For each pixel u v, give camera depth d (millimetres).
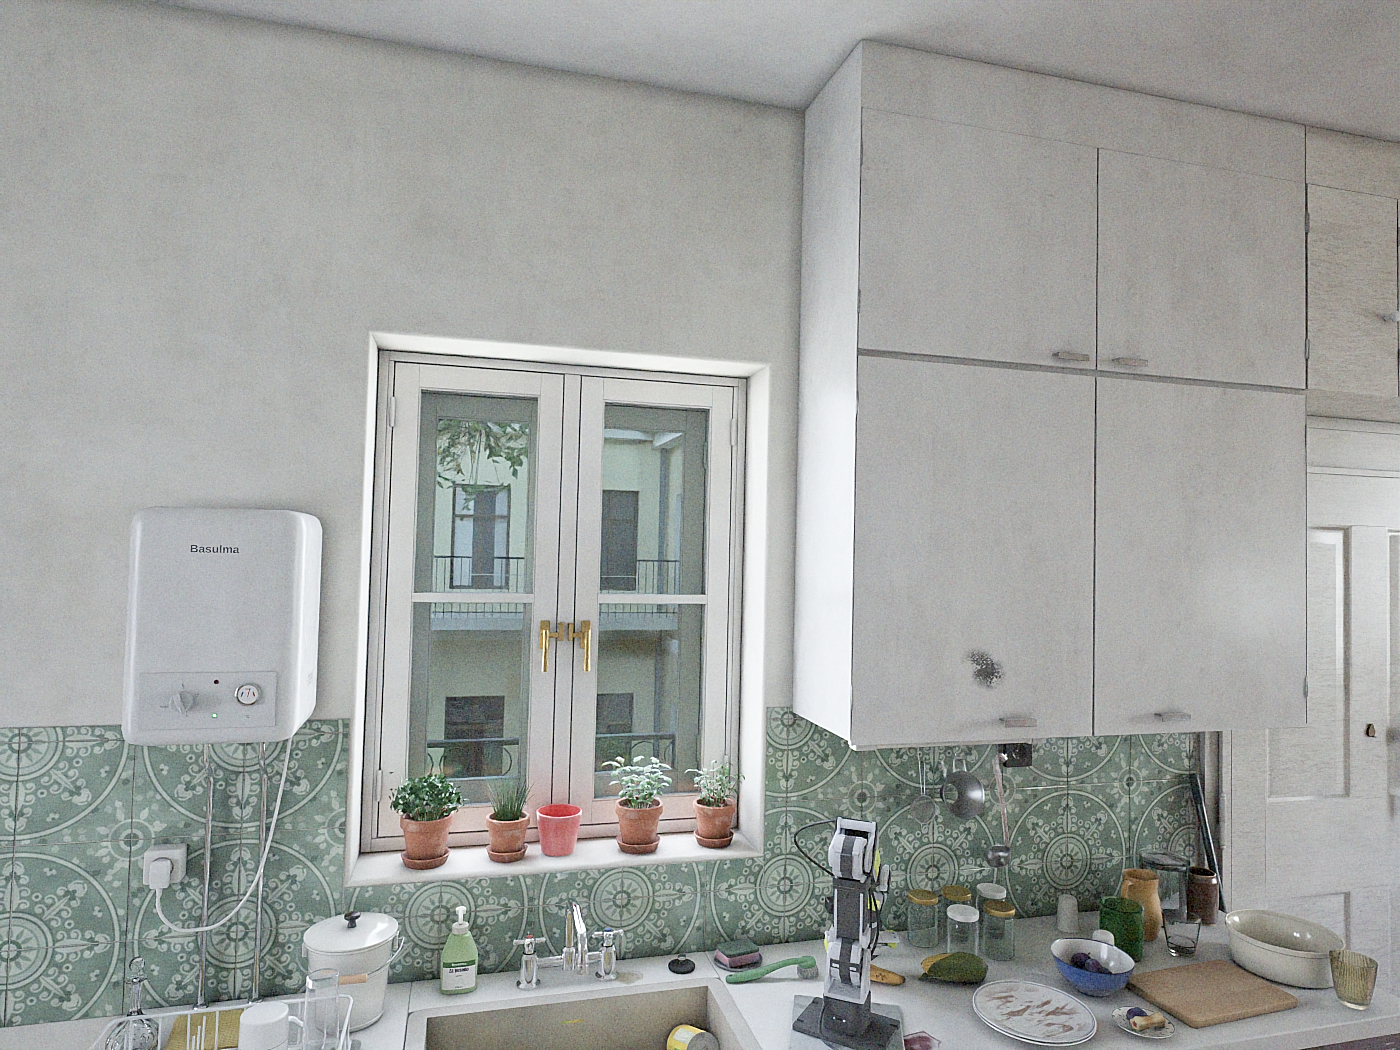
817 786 2137
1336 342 2194
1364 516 2588
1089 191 2009
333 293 1878
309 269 1866
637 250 2059
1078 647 1965
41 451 1726
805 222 2149
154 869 1703
